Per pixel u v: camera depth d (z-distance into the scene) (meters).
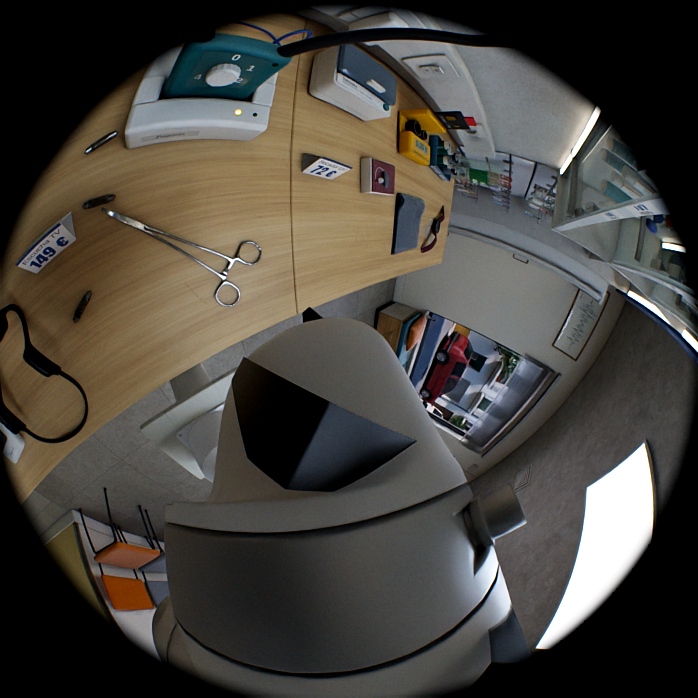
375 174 0.225
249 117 0.072
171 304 0.148
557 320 1.255
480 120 0.163
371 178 0.228
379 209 0.305
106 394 0.110
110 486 0.569
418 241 0.475
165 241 0.113
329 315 1.756
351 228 0.283
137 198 0.071
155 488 0.925
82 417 0.084
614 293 0.629
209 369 1.082
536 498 1.039
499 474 2.147
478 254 1.586
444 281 1.994
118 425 0.641
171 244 0.119
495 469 2.384
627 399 0.422
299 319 1.506
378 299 2.284
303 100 0.100
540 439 1.601
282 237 0.209
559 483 0.854
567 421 1.204
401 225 0.371
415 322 2.206
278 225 0.196
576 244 0.520
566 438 1.095
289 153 0.147
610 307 0.714
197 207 0.120
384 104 0.121
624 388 0.484
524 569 0.497
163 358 0.160
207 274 0.165
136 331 0.126
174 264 0.133
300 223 0.216
